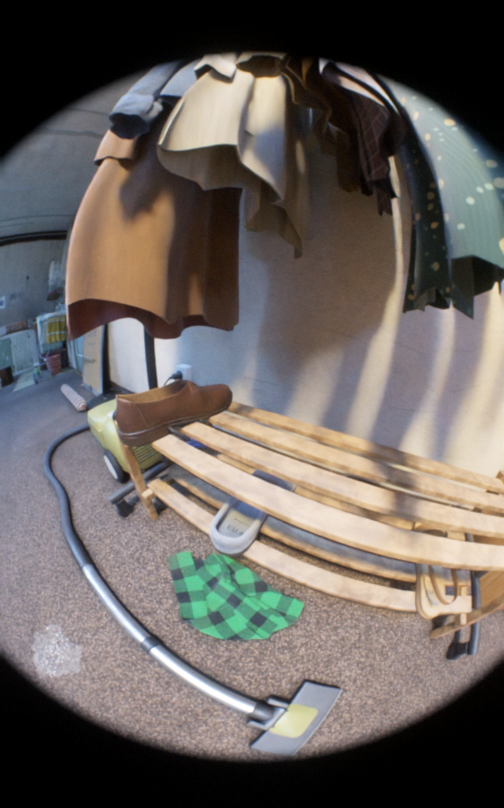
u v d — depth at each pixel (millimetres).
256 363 608
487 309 214
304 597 297
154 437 309
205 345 689
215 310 438
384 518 348
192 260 305
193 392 371
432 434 394
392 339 389
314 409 560
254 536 306
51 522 332
